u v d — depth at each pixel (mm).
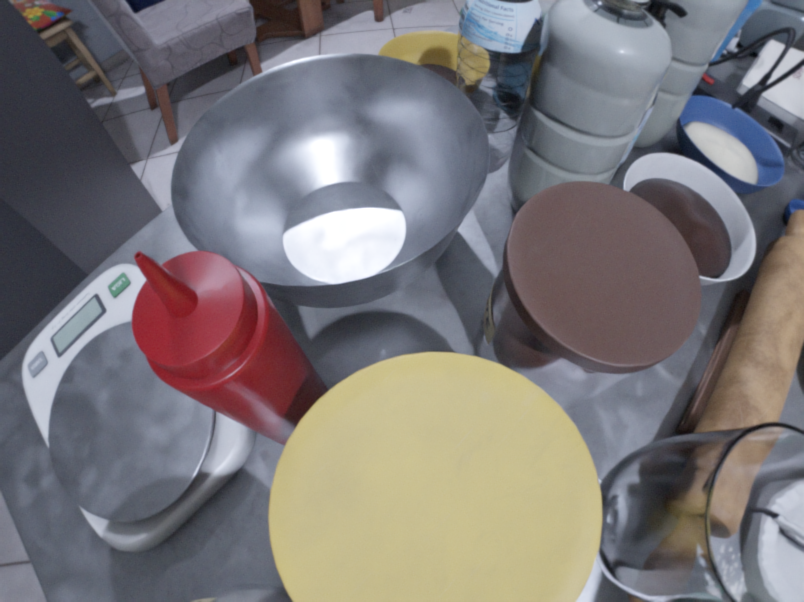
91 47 1803
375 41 1930
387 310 334
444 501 139
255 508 267
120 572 240
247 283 155
